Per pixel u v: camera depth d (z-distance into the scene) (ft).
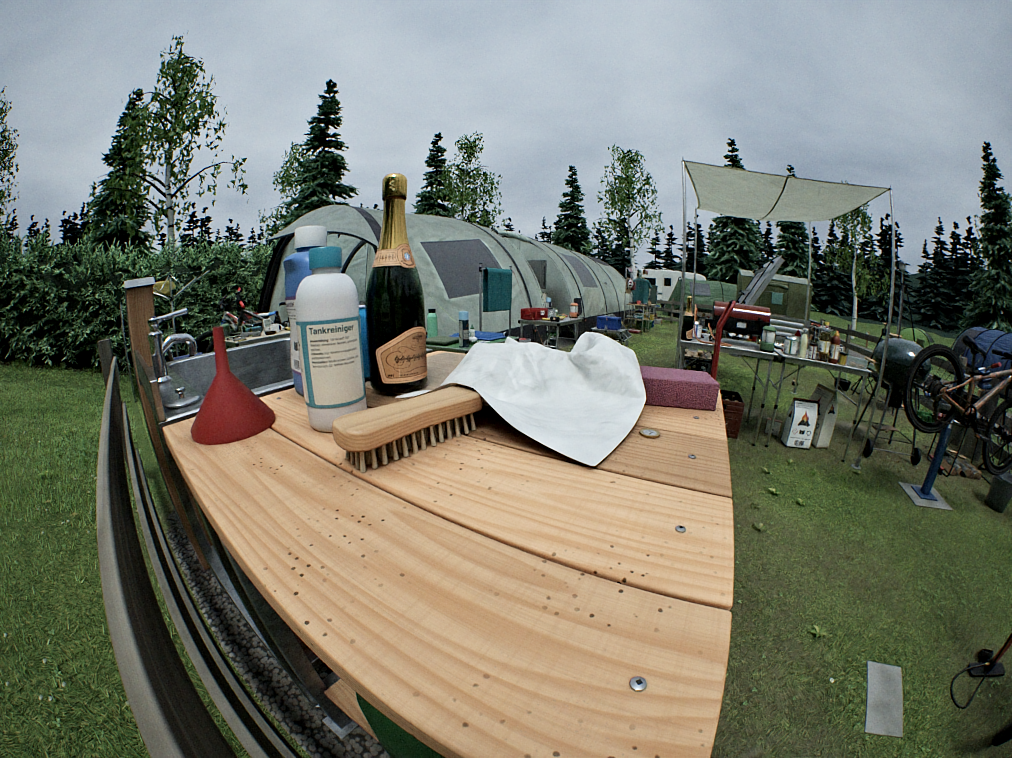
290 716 1.907
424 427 1.072
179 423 1.195
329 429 1.191
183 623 1.157
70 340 10.612
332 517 0.736
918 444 6.106
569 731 0.306
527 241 20.857
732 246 61.873
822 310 151.589
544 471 0.978
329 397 1.156
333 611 0.482
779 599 3.040
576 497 0.848
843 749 0.999
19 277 6.377
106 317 13.326
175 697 0.365
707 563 0.583
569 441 1.094
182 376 2.665
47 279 8.799
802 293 26.278
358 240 20.898
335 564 0.593
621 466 0.996
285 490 0.822
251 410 1.166
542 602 0.533
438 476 0.945
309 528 0.688
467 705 0.348
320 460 0.998
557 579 0.585
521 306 15.828
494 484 0.911
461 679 0.388
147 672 0.319
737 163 58.424
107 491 0.803
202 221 149.157
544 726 0.316
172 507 4.421
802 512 4.581
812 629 2.456
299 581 0.534
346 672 0.382
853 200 5.013
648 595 0.528
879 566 2.869
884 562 2.908
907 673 1.253
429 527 0.731
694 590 0.522
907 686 1.119
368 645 0.429
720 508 0.756
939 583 1.992
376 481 0.907
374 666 0.394
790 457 6.529
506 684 0.382
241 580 1.359
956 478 3.925
